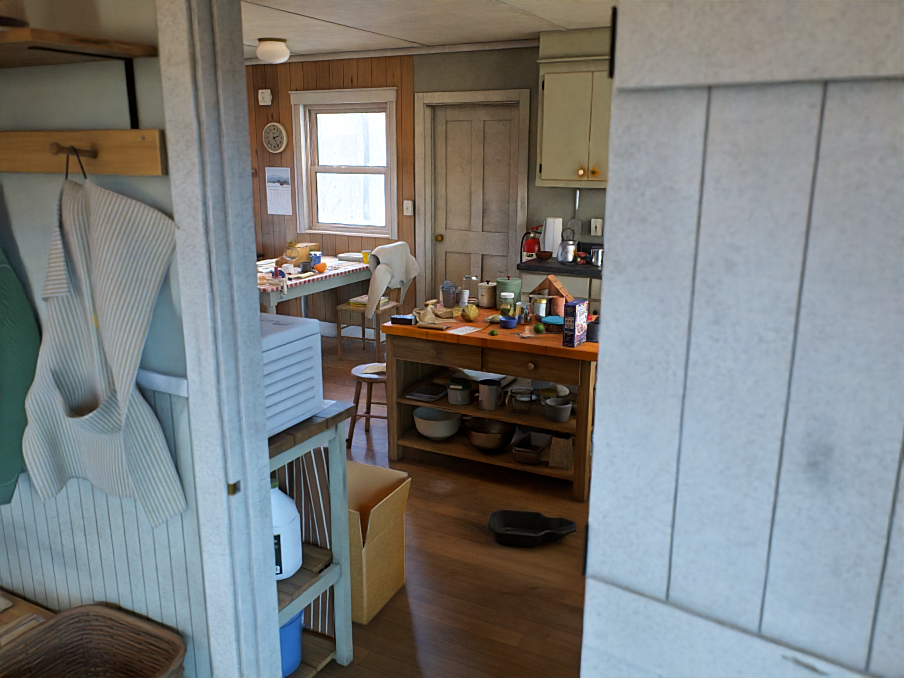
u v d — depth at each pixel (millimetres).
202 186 1472
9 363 1811
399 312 6195
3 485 1842
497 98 5653
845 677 985
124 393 1512
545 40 5076
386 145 6318
